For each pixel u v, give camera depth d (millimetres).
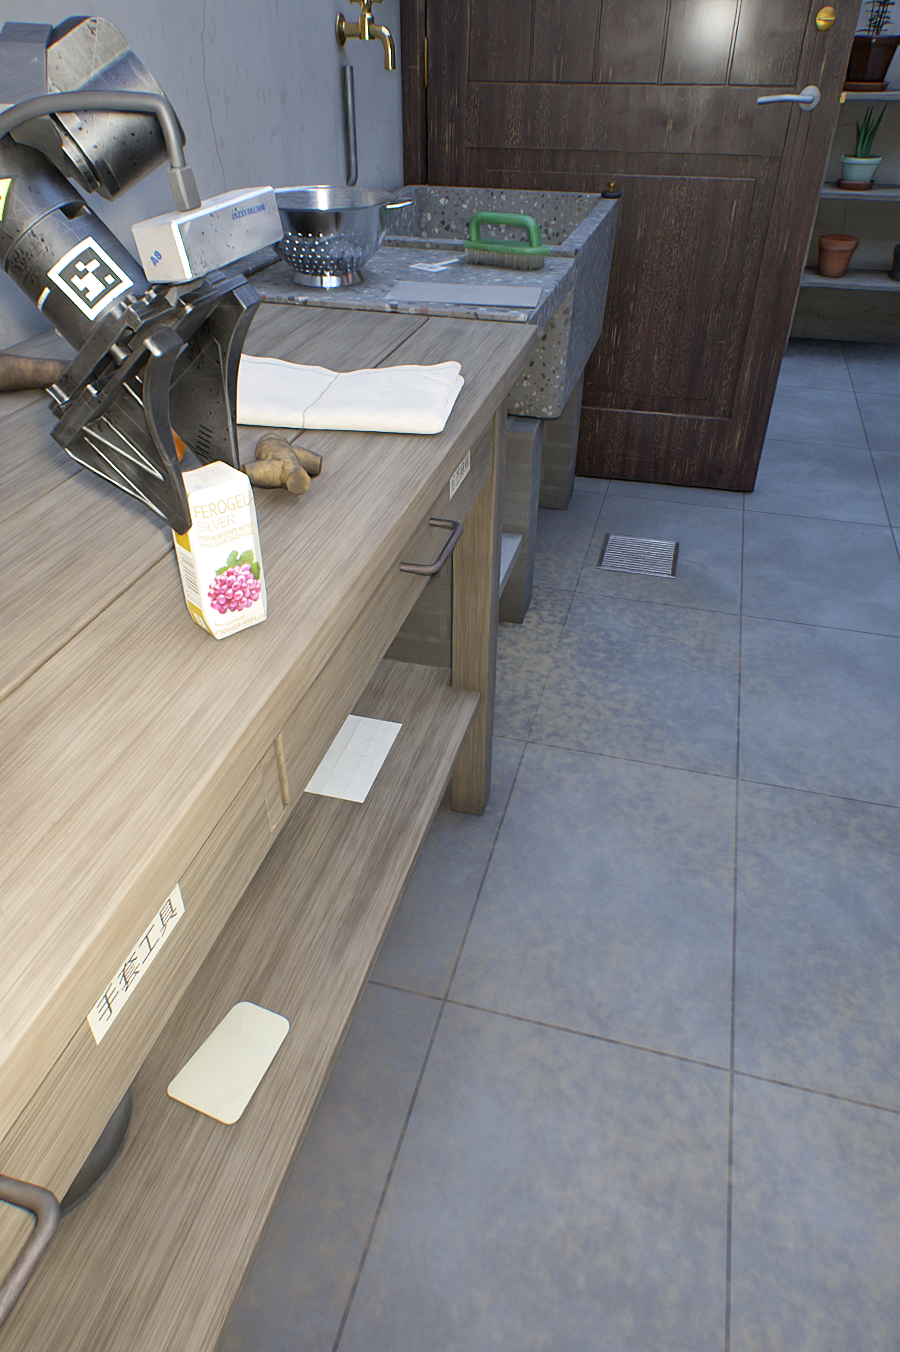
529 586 2135
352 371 1031
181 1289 764
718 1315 988
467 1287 1007
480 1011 1286
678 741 1776
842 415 3278
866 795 1655
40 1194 396
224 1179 836
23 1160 422
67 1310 752
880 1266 1028
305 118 1802
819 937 1396
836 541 2474
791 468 2882
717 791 1660
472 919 1418
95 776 474
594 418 2702
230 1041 945
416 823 1208
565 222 2287
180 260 412
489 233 2348
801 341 4047
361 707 1413
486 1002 1298
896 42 3268
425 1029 1263
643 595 2232
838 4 2047
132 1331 740
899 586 2276
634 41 2174
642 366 2591
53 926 395
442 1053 1233
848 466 2897
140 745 495
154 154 483
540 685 1924
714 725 1817
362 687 818
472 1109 1170
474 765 1539
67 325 476
